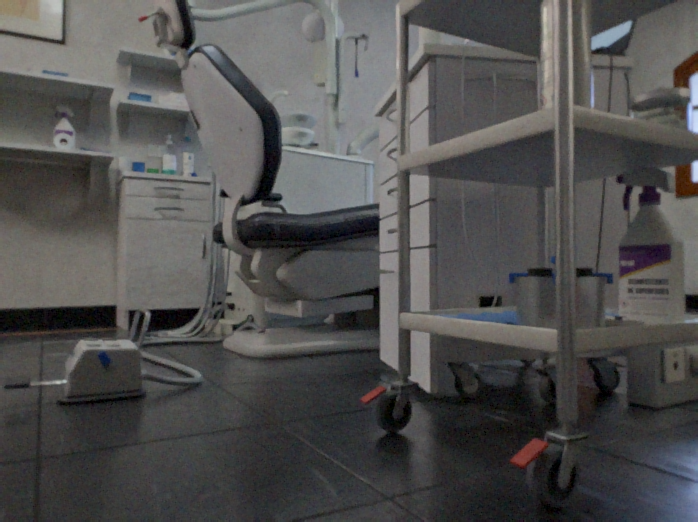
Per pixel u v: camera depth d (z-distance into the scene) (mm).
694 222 4115
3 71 2559
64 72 2947
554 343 698
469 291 1217
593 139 759
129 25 3114
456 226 1215
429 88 1211
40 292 2872
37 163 2876
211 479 770
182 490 731
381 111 1633
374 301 2394
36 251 2867
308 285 1920
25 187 2848
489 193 1230
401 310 1000
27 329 2787
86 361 1232
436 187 1210
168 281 2827
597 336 708
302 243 1876
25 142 2851
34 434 986
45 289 2884
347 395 1286
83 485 750
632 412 1123
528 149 820
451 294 1210
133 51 2933
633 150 830
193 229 2895
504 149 820
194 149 3282
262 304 2460
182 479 770
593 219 1273
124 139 3089
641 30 4490
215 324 2363
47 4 2906
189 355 1907
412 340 1328
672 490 726
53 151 2641
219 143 1937
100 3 3041
